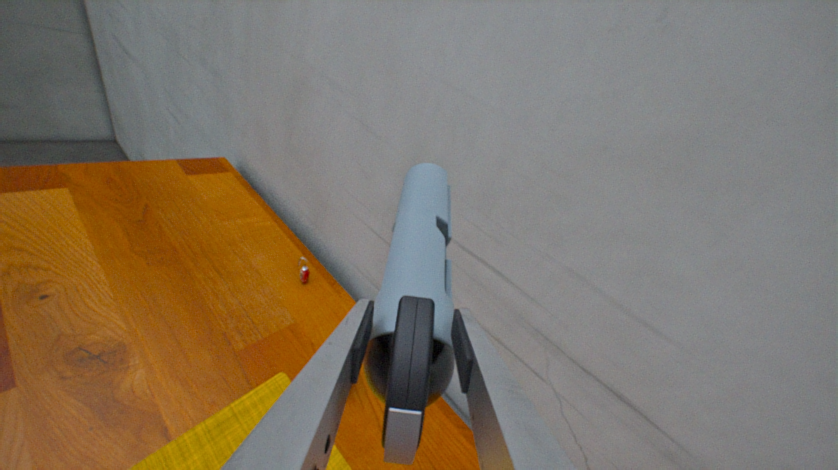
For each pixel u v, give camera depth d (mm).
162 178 647
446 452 411
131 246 492
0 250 417
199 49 798
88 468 289
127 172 624
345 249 604
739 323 257
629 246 294
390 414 90
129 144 1692
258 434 53
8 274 397
